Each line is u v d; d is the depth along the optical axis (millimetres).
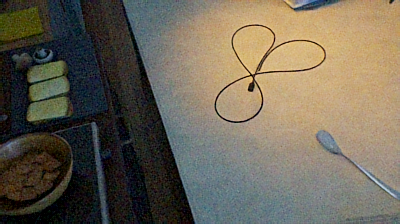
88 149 731
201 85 1022
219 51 1111
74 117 842
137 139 1943
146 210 1237
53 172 655
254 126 915
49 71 934
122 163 763
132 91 2179
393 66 1018
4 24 1198
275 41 1123
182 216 1645
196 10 1258
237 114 944
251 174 827
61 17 1659
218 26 1192
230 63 1073
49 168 657
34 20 1209
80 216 640
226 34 1162
